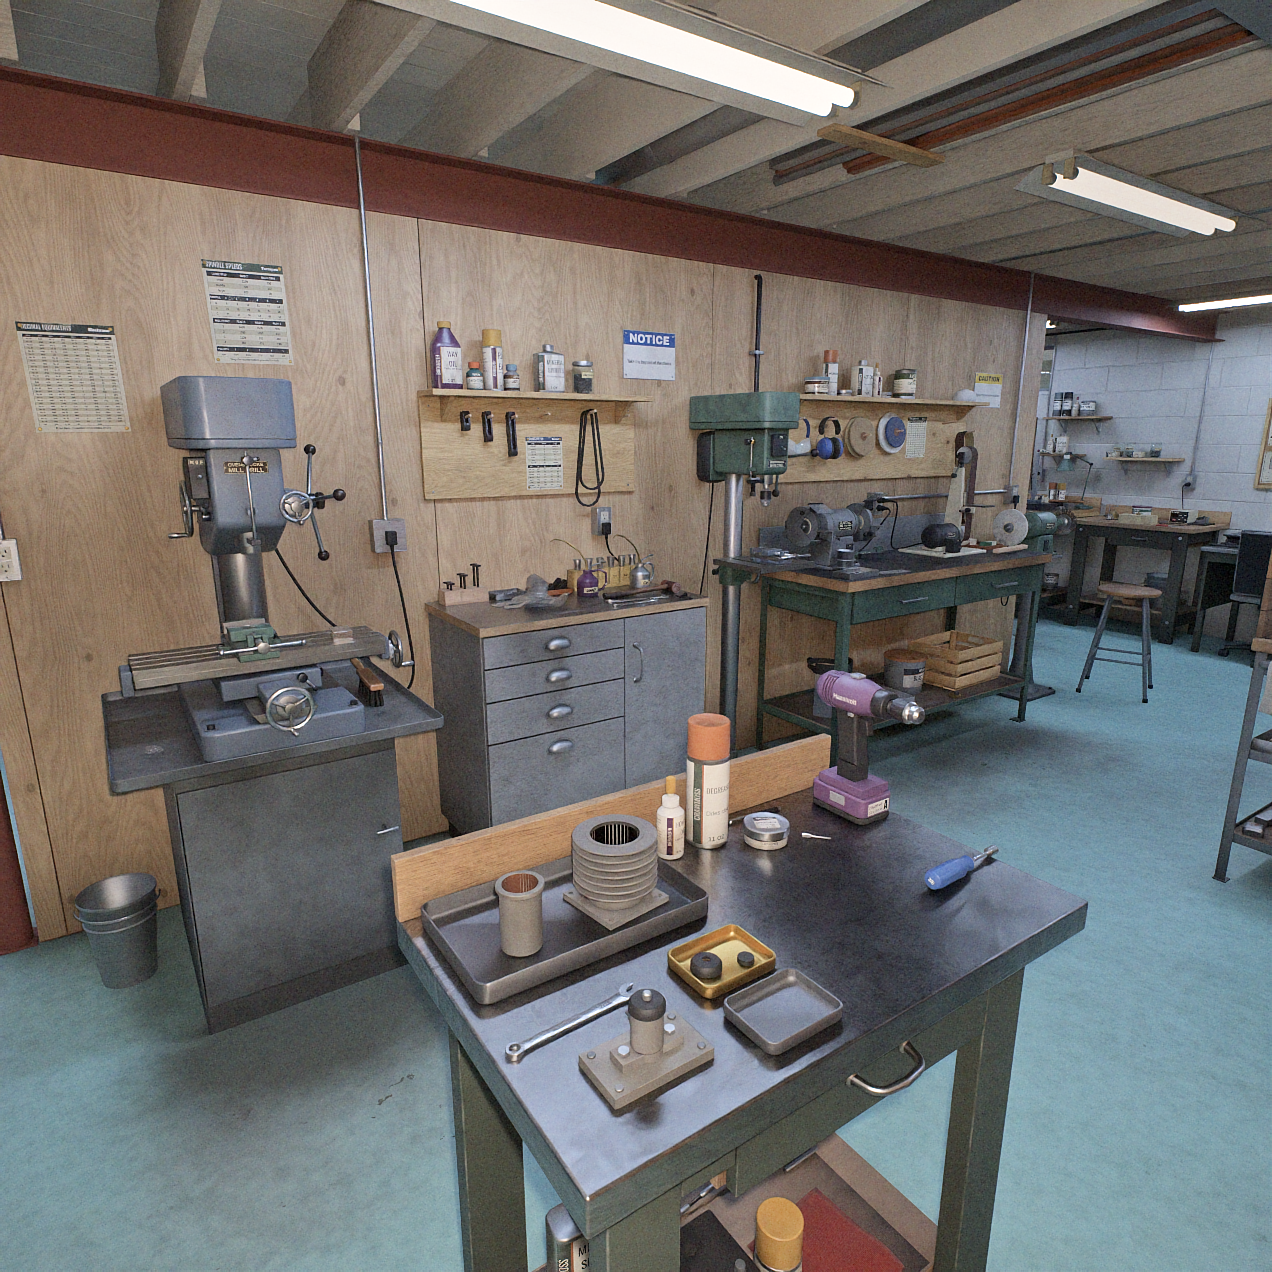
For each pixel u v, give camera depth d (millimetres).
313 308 2487
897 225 3649
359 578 2727
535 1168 1678
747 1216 1339
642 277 3106
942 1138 1751
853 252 3764
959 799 3394
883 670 4411
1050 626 6513
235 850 1983
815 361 3689
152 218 2220
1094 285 4805
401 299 2627
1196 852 2962
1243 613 6006
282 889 2067
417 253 2627
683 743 3051
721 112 2444
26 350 2124
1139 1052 1997
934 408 4188
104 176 2145
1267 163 2852
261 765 1990
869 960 987
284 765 2022
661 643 2898
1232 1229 1550
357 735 2030
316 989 2186
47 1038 2039
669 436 3320
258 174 2385
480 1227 1177
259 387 1941
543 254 2866
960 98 2174
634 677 2860
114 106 2171
